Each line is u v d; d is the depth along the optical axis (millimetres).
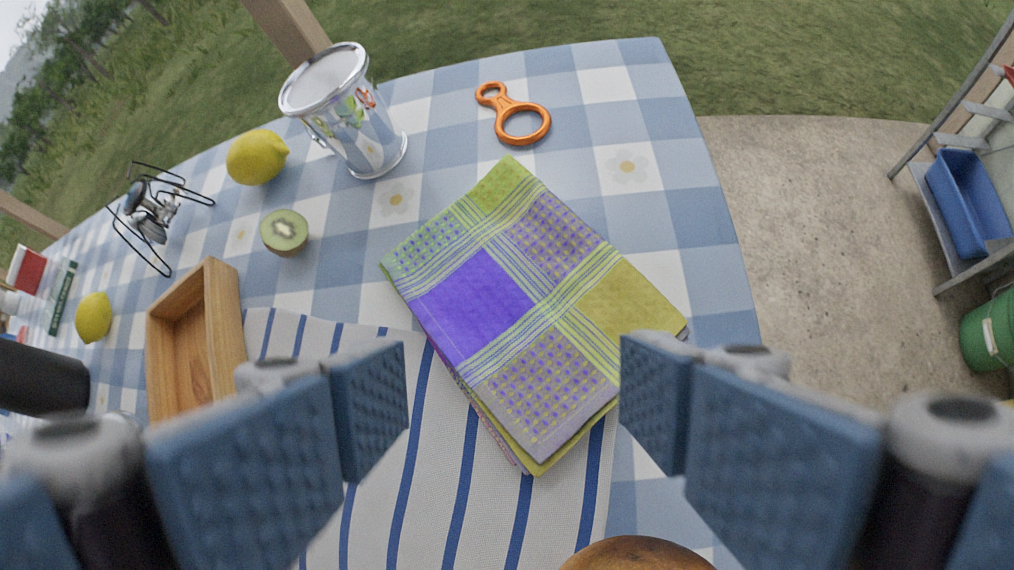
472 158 388
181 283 358
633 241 321
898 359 795
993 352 562
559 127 380
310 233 401
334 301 362
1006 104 492
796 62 1270
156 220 435
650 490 250
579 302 297
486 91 422
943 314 781
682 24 1459
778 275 980
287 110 294
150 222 423
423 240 346
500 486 273
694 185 327
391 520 277
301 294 375
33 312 632
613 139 362
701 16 1463
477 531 263
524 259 320
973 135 701
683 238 312
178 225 484
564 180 356
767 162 1108
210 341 315
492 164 380
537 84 410
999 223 617
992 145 616
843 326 880
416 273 336
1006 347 513
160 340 366
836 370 847
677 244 312
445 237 343
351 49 323
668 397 64
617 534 243
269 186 450
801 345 898
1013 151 519
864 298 886
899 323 827
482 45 1635
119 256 519
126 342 431
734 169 1125
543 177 362
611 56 406
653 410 72
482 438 289
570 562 198
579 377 276
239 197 461
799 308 933
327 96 286
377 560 266
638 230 323
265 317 374
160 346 362
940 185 755
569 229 318
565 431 256
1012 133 503
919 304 822
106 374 423
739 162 1130
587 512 253
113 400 400
